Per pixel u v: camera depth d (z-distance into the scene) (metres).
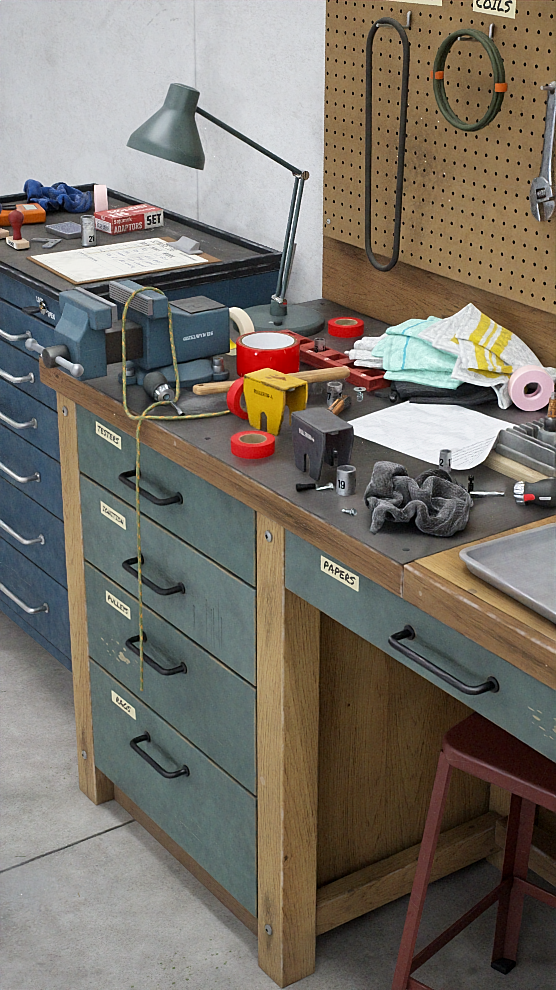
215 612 2.429
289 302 3.168
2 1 3.922
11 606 3.388
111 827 2.944
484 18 2.443
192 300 2.614
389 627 2.044
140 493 2.457
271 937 2.523
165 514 2.492
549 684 1.763
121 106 3.549
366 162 2.687
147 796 2.796
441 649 1.961
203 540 2.408
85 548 2.774
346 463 2.195
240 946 2.634
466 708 2.689
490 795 2.796
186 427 2.377
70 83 3.724
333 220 2.890
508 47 2.414
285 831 2.417
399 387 2.503
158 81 3.392
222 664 2.453
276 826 2.423
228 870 2.596
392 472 2.076
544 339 2.528
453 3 2.493
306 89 2.957
